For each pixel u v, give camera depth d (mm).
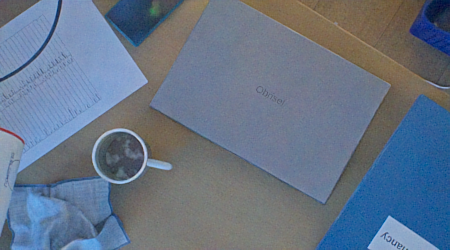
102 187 1159
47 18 1185
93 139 1174
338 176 1148
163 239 1165
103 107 1177
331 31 1186
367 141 1175
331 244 1119
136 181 1170
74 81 1179
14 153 857
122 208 1168
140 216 1167
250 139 1151
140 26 1175
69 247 1120
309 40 1161
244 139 1151
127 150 1166
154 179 1170
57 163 1172
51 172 1171
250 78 1157
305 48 1160
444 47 1871
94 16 1186
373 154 1174
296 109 1154
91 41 1183
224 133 1152
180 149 1174
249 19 1163
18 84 1179
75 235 1147
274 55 1160
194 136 1175
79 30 1184
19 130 1174
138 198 1169
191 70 1158
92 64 1181
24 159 1171
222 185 1170
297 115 1154
